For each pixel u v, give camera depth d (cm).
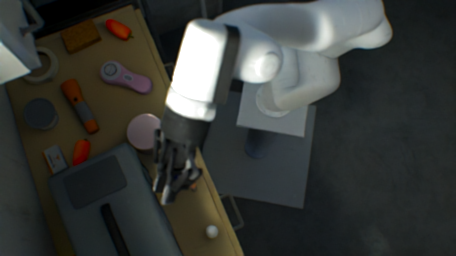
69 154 116.0
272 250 194.2
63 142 116.9
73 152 116.2
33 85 121.4
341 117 212.2
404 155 207.2
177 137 64.4
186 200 113.0
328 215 198.9
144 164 115.5
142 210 94.5
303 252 194.1
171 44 222.0
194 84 61.0
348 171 204.7
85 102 117.5
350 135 209.7
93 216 94.0
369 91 216.2
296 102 109.2
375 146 208.3
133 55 124.3
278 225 197.4
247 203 200.0
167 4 200.6
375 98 215.2
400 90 216.6
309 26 71.6
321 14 70.1
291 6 71.9
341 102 214.4
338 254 194.0
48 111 112.7
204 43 58.6
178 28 224.6
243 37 61.3
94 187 95.6
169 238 93.4
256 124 139.2
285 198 199.6
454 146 208.8
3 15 60.2
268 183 201.4
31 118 112.1
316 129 210.3
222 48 59.2
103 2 148.7
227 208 199.3
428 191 202.5
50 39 125.5
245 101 141.3
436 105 214.6
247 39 61.5
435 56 222.2
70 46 122.2
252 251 194.0
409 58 221.6
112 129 118.1
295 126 139.2
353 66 219.9
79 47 122.8
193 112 62.7
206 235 110.6
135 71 122.9
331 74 100.8
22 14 72.0
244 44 61.0
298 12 71.7
